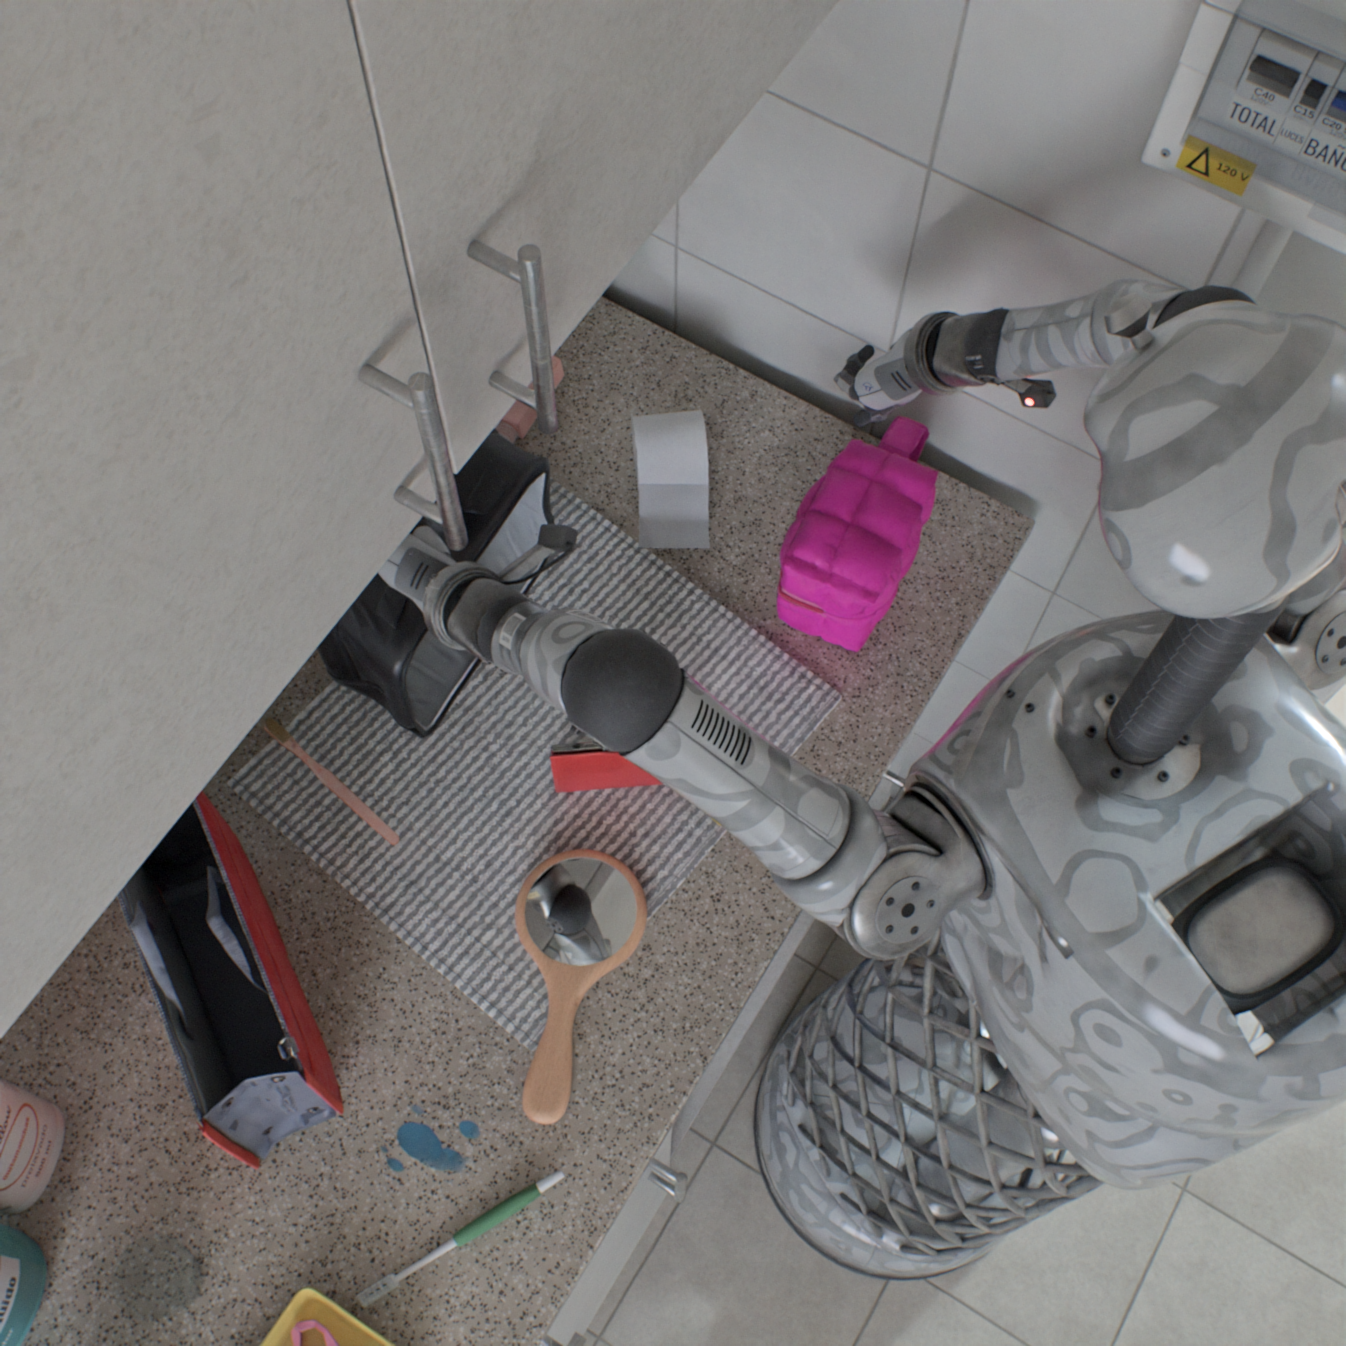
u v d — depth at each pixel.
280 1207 1.261
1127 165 1.170
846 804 0.945
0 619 0.600
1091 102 1.141
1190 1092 0.934
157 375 0.610
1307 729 0.967
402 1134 1.287
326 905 1.369
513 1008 1.330
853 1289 2.089
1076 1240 2.122
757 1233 2.117
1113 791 0.971
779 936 1.366
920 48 1.188
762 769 0.914
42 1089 1.297
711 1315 2.072
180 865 1.357
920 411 1.558
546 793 1.413
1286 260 1.159
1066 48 1.116
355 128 0.645
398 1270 1.243
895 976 1.391
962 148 1.246
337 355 0.723
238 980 1.328
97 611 0.655
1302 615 1.043
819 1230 1.990
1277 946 0.963
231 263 0.616
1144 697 0.914
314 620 0.841
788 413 1.600
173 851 1.309
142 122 0.532
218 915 1.136
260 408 0.688
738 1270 2.096
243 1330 1.222
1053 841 0.938
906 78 1.220
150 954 1.134
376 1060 1.313
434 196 0.729
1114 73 1.110
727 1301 2.079
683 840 1.397
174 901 1.355
